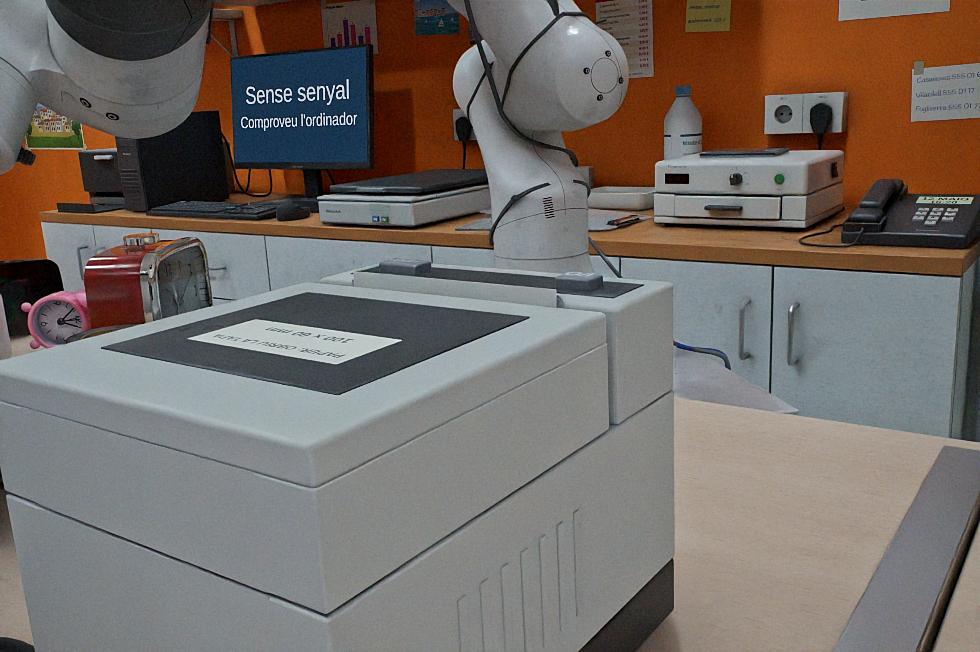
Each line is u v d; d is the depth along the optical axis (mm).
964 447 574
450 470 259
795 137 2062
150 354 298
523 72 951
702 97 2160
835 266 1509
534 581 303
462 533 267
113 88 589
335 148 2540
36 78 594
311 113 2574
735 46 2091
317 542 220
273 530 229
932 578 424
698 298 1656
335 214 2121
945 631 387
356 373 266
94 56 561
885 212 1607
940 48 1864
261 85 2671
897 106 1932
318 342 301
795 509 503
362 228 2077
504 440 280
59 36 566
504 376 277
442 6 2506
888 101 1939
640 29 2206
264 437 223
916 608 401
